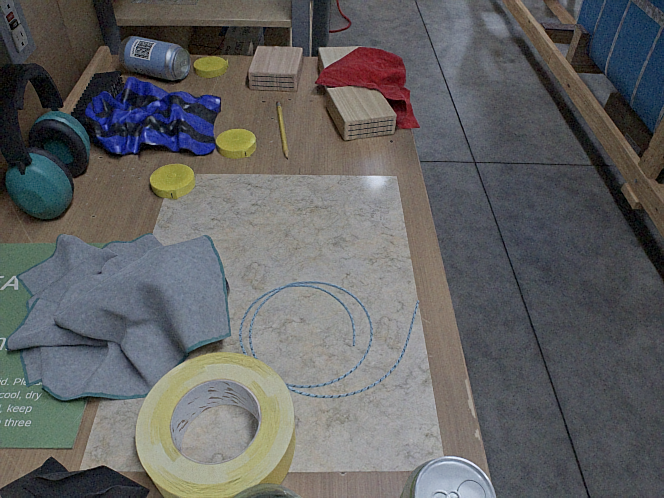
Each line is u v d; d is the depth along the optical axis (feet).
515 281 5.998
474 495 1.100
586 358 5.278
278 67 3.008
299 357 1.772
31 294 1.901
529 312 5.681
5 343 1.681
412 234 2.232
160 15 3.495
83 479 1.433
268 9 3.619
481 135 8.153
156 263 1.619
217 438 1.558
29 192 2.028
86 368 1.694
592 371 5.169
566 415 4.819
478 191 7.149
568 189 7.266
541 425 4.742
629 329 5.558
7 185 2.037
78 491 1.397
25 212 2.152
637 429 4.732
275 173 2.497
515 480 4.375
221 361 1.566
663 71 6.147
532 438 4.650
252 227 2.216
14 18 2.163
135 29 4.174
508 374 5.119
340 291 1.985
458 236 6.497
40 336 1.673
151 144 2.502
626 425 4.759
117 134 2.497
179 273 1.598
